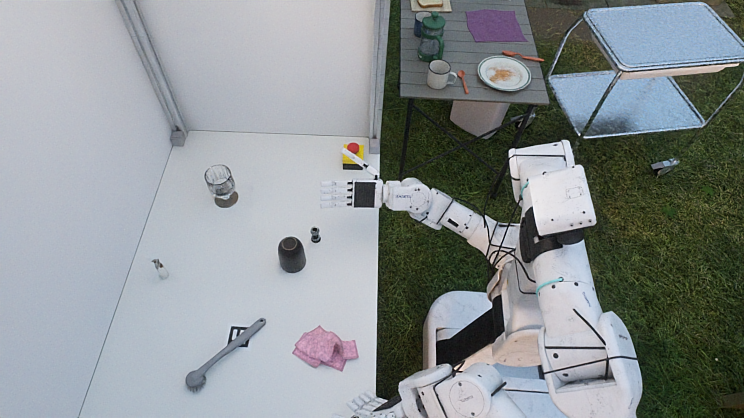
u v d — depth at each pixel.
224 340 1.257
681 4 2.181
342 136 1.683
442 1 2.259
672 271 2.262
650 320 2.124
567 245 0.901
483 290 2.191
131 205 1.363
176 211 1.485
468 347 1.481
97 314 1.208
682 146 2.735
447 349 1.625
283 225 1.466
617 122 2.299
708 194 2.544
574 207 0.820
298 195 1.532
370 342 1.264
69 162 1.070
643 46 2.004
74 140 1.085
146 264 1.378
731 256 2.329
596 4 3.524
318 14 1.292
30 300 0.960
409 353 2.016
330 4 1.267
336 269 1.385
